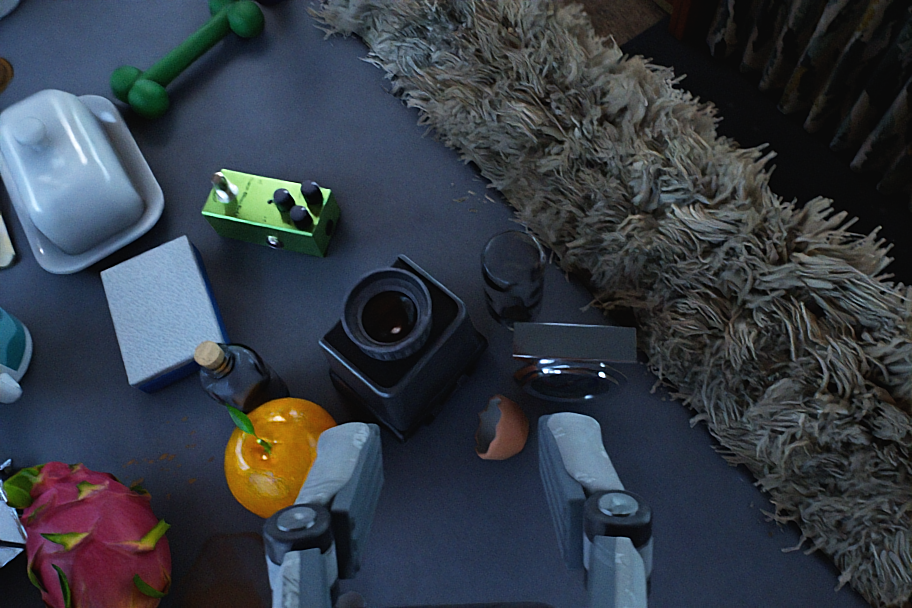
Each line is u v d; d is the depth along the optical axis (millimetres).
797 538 426
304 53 630
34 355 524
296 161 580
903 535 388
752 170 456
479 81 555
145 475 478
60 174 517
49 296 545
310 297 525
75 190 513
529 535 440
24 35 671
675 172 453
